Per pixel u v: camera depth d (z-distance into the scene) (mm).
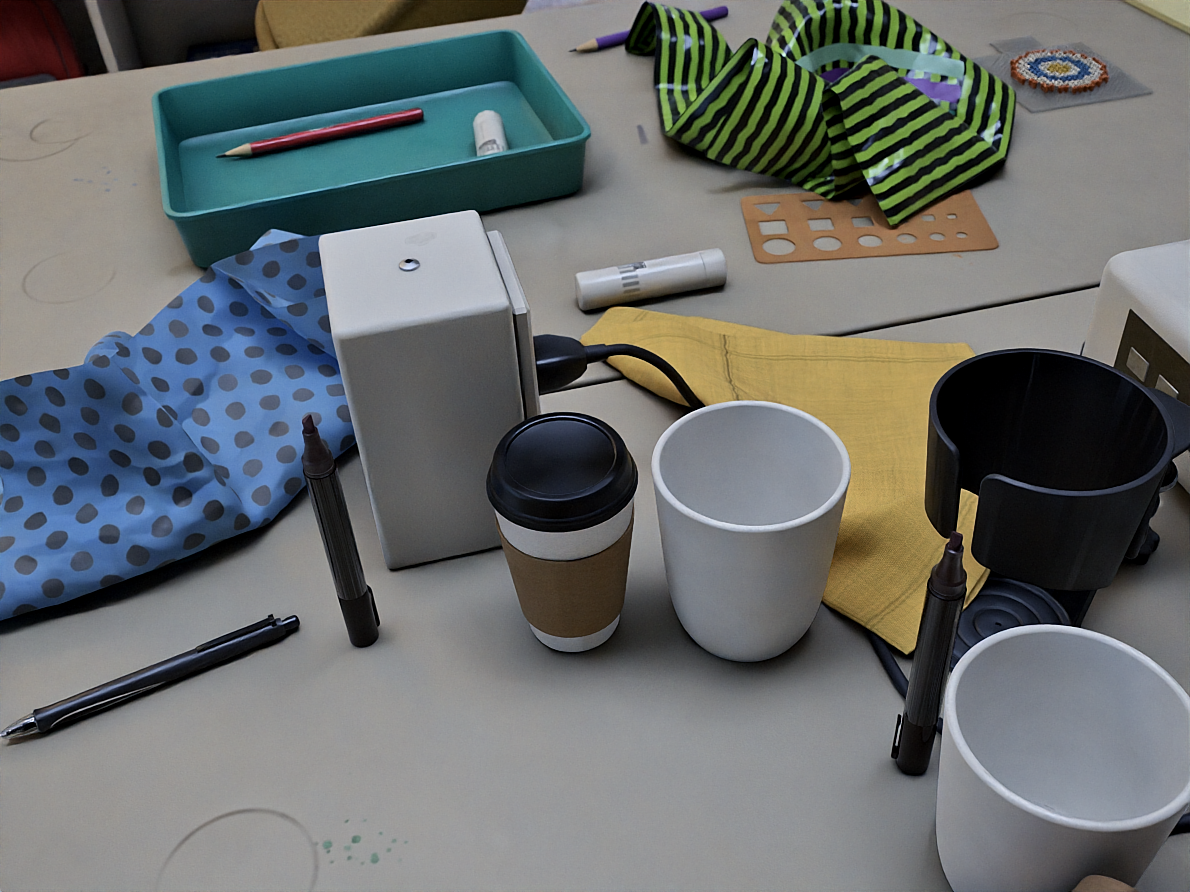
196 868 501
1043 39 1093
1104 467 531
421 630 593
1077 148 935
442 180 866
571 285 821
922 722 493
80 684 578
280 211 841
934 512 512
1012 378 533
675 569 541
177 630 601
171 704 566
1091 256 819
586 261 843
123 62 2400
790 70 867
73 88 1112
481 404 571
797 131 876
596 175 938
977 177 908
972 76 940
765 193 904
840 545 591
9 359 786
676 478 560
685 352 713
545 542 515
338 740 546
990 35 1105
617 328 756
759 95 860
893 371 724
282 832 512
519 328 558
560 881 489
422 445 577
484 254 571
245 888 493
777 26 1022
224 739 549
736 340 755
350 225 867
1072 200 876
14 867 505
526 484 514
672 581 553
